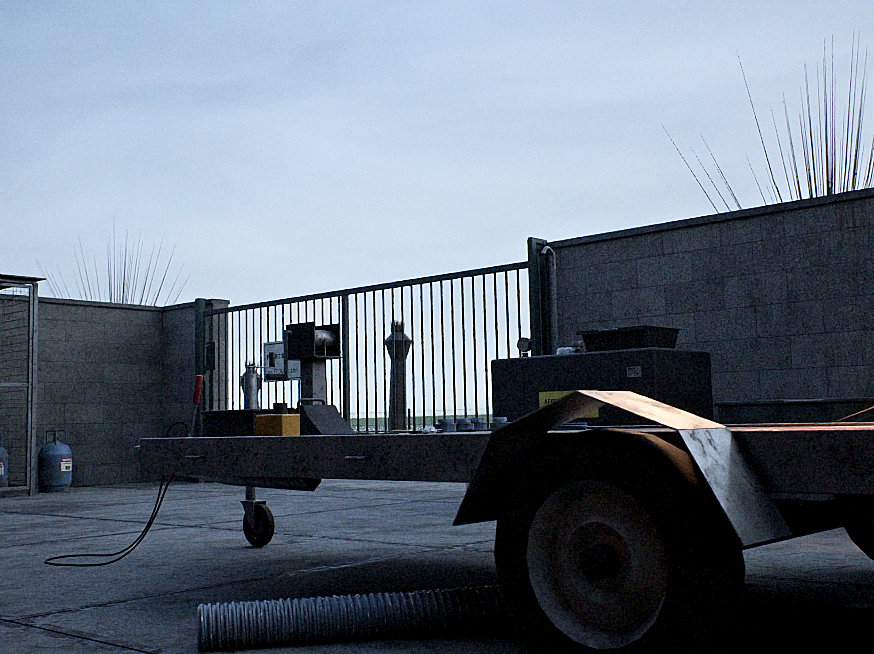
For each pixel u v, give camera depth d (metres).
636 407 2.022
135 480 11.013
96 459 10.694
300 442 2.930
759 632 2.645
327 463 2.847
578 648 2.055
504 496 2.221
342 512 6.534
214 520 6.199
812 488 1.931
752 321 6.736
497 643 2.568
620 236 7.432
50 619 3.068
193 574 3.920
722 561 1.890
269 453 3.021
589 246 7.633
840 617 2.827
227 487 9.633
